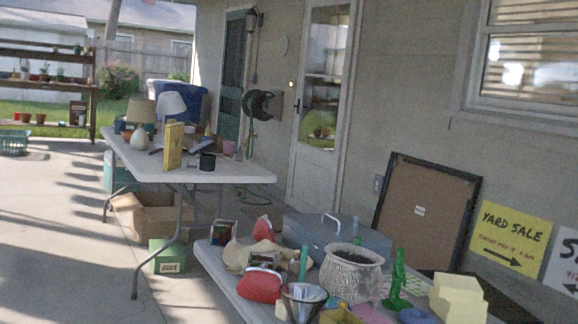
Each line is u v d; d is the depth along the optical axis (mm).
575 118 2565
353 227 1726
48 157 6606
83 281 3111
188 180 2751
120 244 3788
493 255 2913
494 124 3014
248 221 4683
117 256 3554
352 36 4317
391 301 1365
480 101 3167
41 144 7462
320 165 4763
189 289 3147
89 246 3688
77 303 2830
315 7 4920
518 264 2765
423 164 3478
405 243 3524
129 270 3340
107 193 5158
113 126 4184
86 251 3589
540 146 2737
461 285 1323
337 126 4495
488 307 2103
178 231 2977
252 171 3010
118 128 3903
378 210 3806
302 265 1376
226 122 7067
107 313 2753
